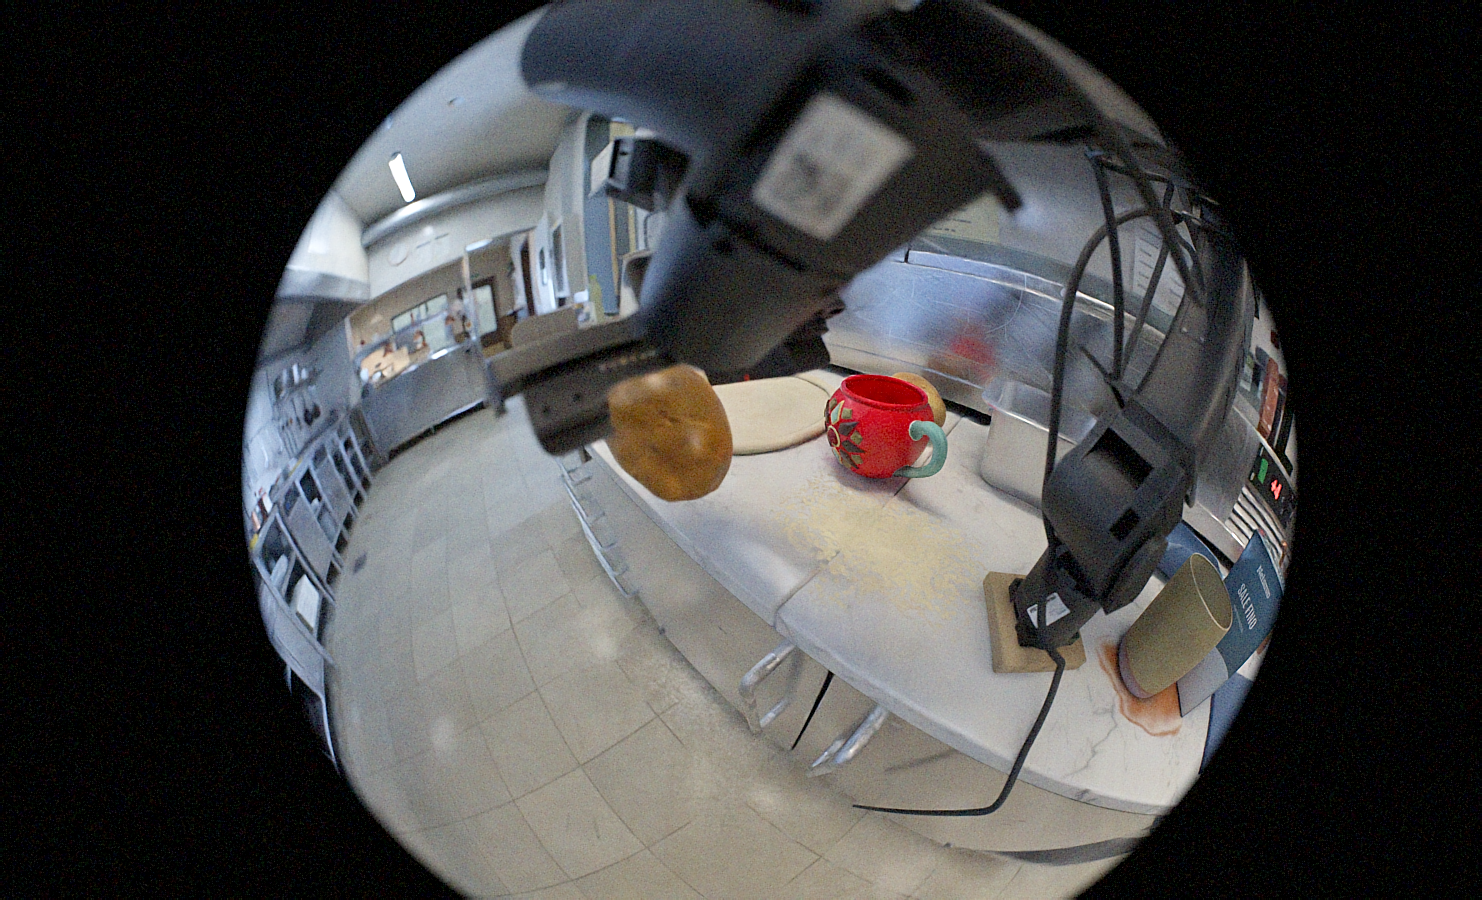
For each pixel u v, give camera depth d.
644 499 0.314
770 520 0.288
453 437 2.430
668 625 0.697
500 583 1.130
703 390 0.186
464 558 1.210
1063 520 0.122
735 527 0.281
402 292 3.474
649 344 0.115
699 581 0.330
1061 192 0.312
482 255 4.898
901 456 0.289
